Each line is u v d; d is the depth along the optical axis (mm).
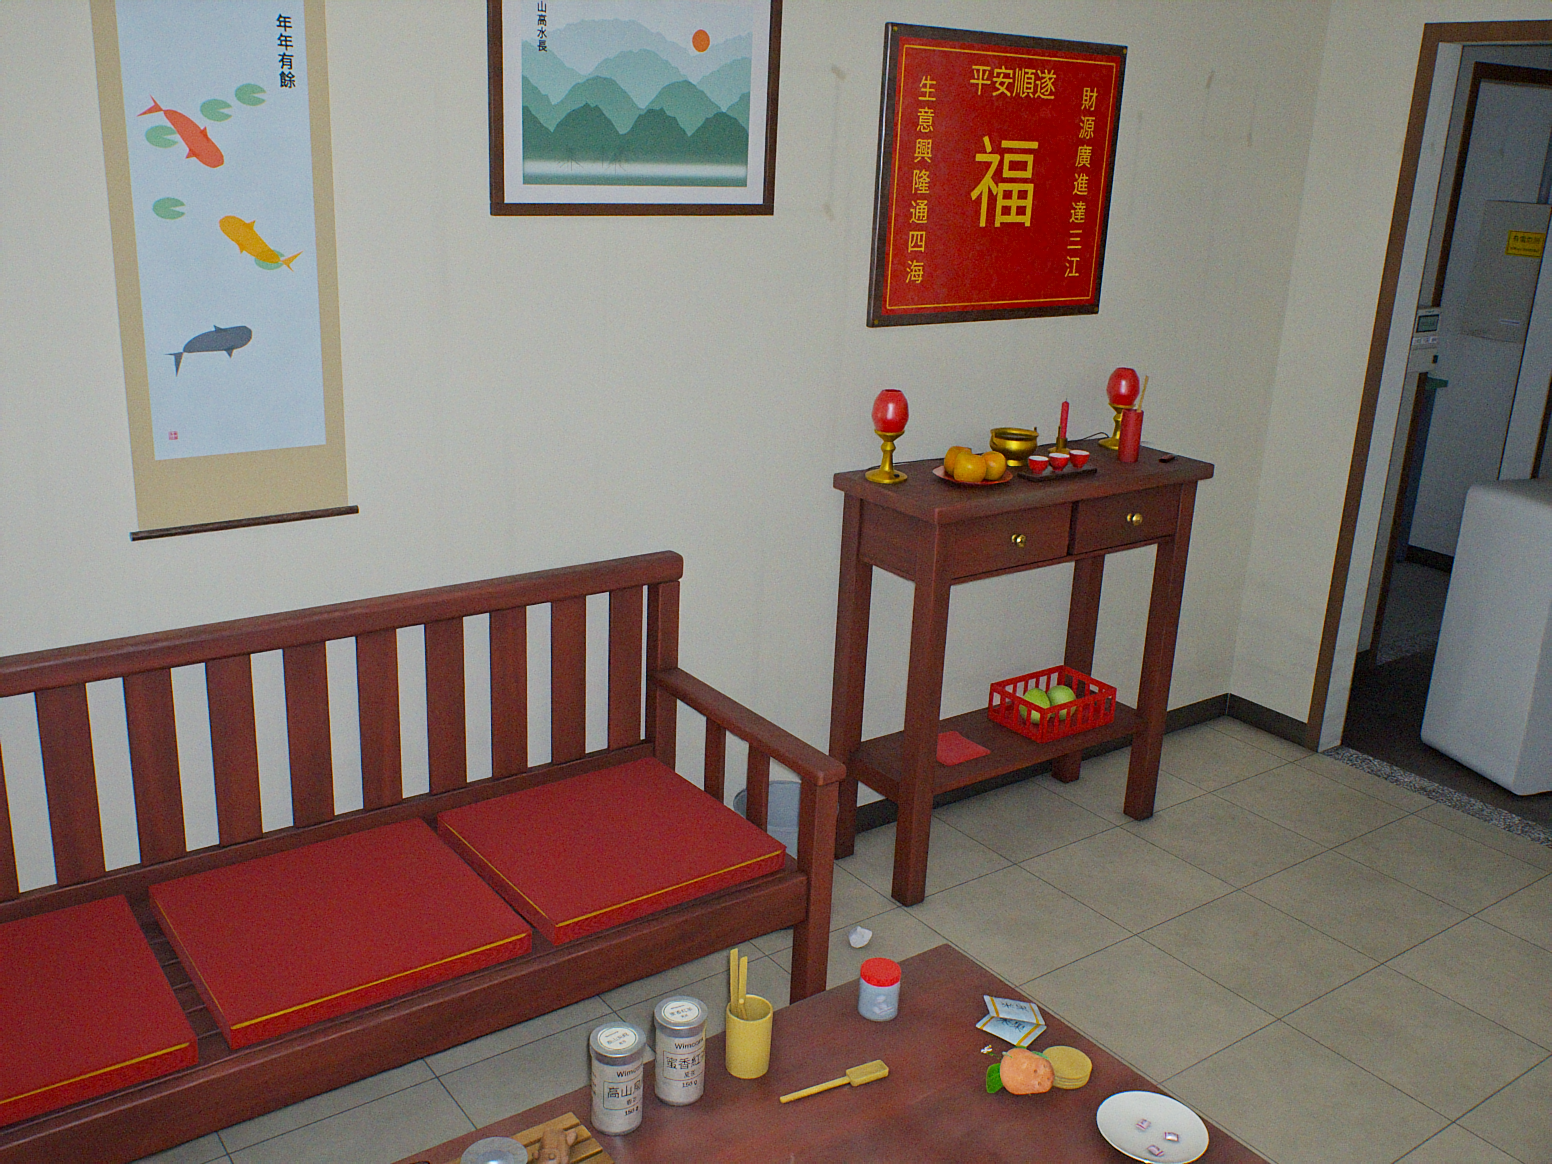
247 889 2597
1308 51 4109
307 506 2709
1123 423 3675
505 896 2698
